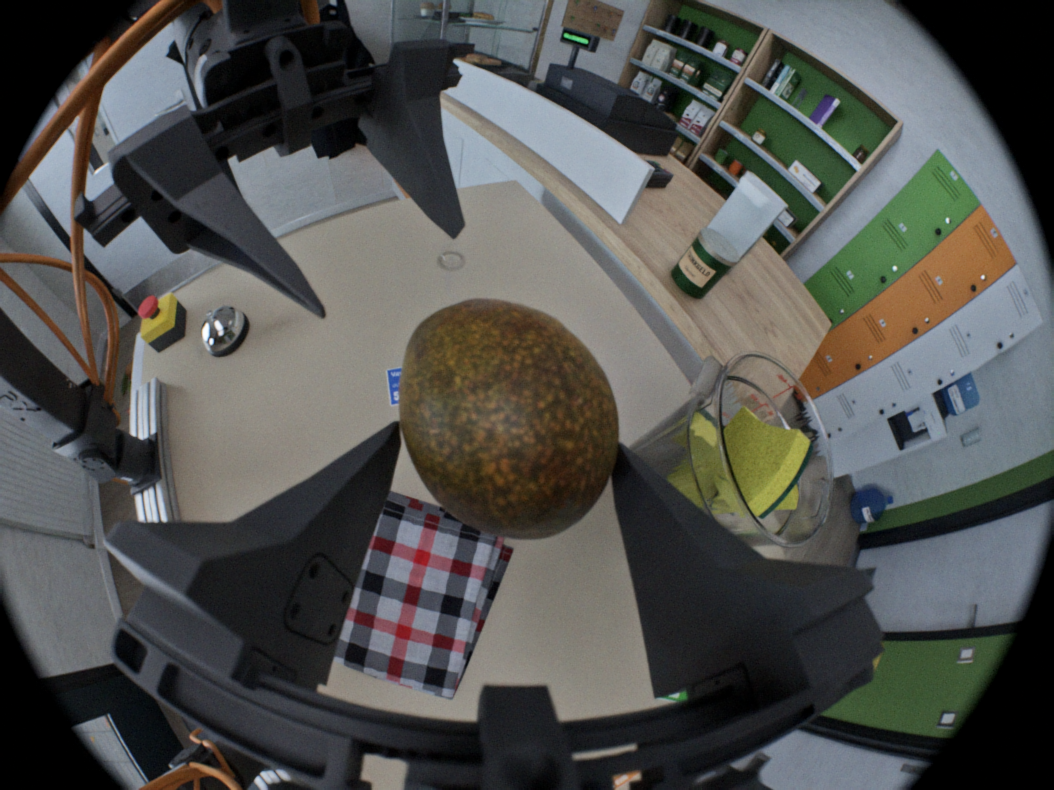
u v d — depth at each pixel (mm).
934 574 668
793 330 592
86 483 650
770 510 187
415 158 96
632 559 87
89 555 513
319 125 91
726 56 1093
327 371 387
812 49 626
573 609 328
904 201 600
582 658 303
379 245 492
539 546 353
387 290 456
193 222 70
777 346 544
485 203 587
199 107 611
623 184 520
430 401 80
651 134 744
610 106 621
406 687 256
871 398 1151
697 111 1421
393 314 440
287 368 376
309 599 53
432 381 82
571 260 557
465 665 280
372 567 299
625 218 569
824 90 757
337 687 237
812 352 582
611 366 475
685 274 506
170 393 316
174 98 480
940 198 415
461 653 279
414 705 248
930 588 637
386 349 416
